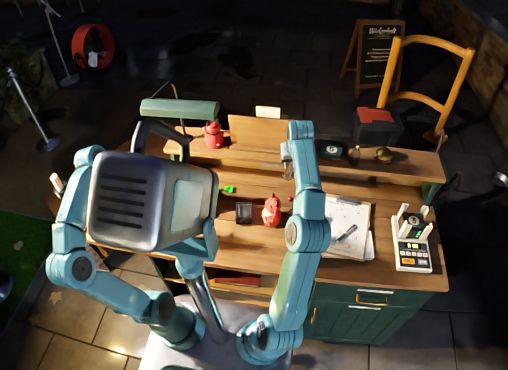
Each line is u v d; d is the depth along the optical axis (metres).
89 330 1.919
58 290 2.105
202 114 1.085
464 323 1.940
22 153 3.170
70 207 0.681
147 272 2.248
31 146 3.251
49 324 1.921
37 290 2.091
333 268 1.253
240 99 3.786
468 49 2.527
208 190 0.534
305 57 4.576
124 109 3.690
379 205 1.472
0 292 2.020
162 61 4.548
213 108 1.082
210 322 0.836
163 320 0.879
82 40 3.752
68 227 0.660
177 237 0.416
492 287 2.109
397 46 2.619
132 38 5.260
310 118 3.525
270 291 1.481
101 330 1.927
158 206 0.355
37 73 3.673
